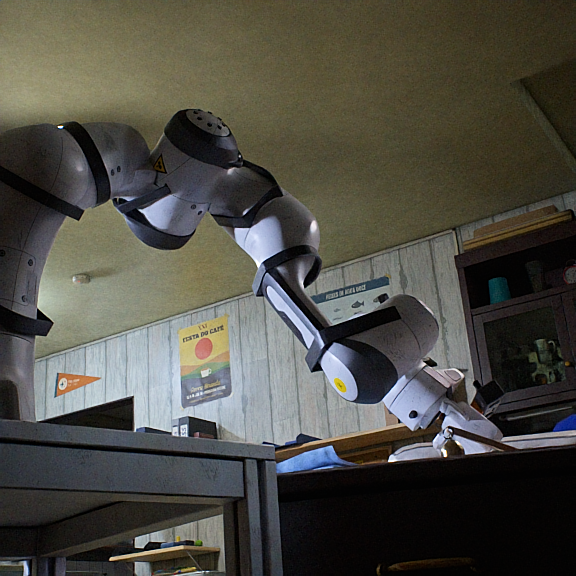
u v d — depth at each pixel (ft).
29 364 3.120
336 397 17.285
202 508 2.926
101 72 11.591
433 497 3.231
